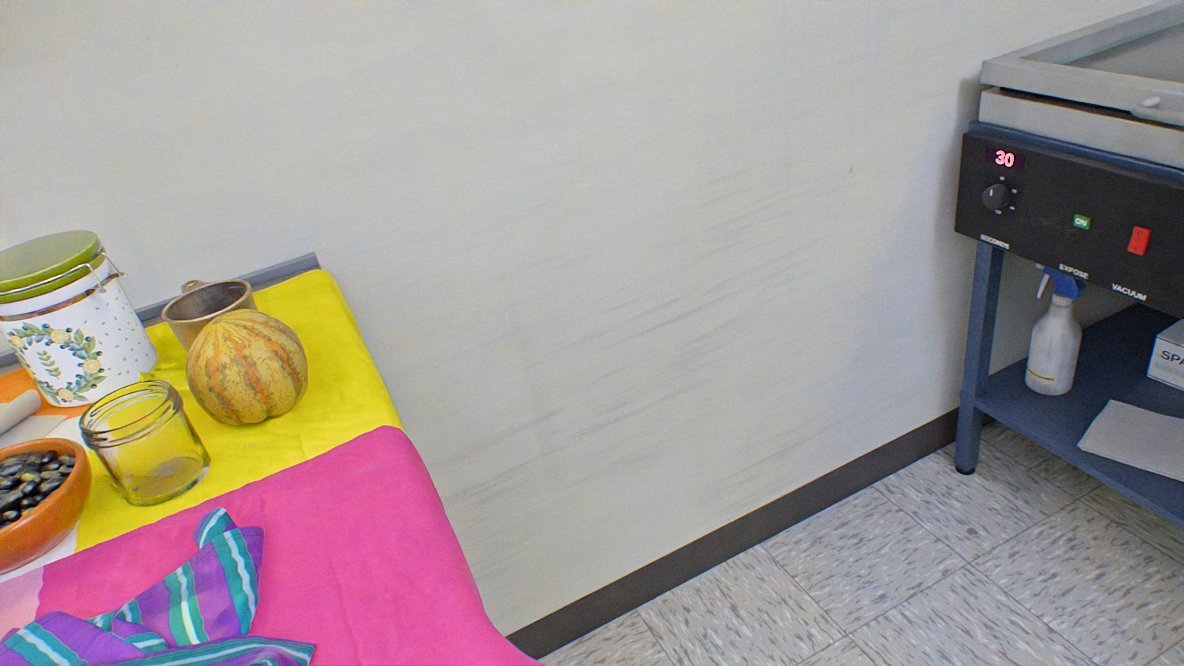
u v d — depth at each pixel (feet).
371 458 1.908
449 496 4.166
